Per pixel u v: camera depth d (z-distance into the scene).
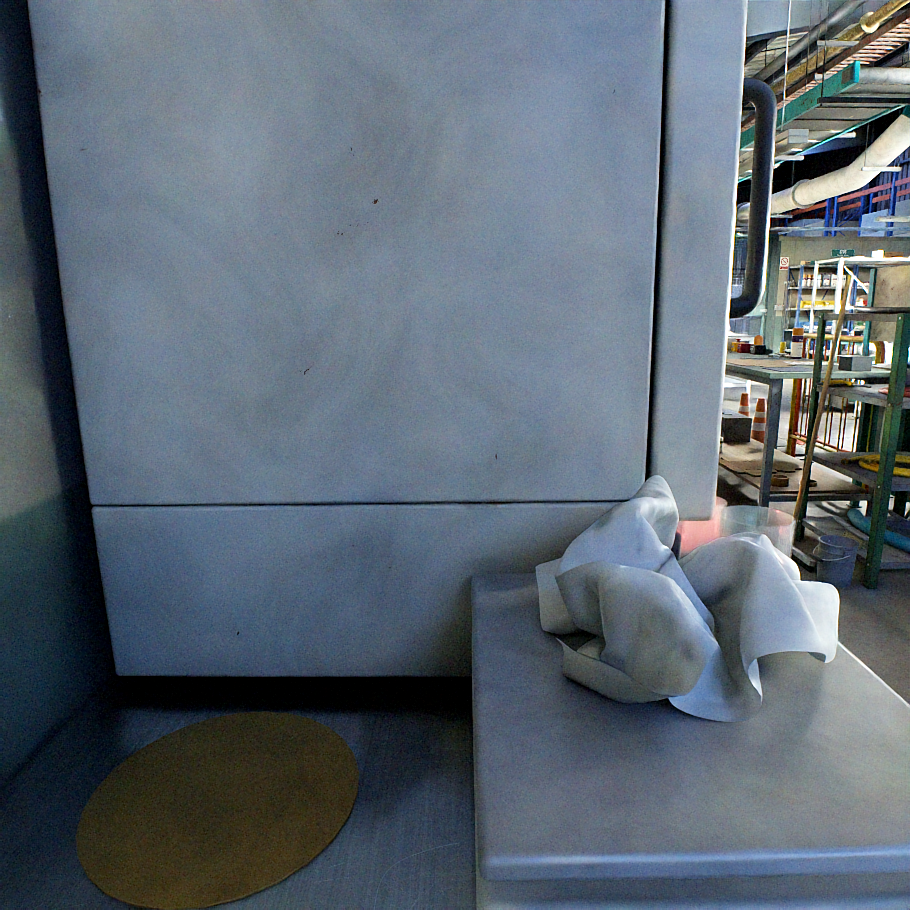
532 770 0.269
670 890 0.249
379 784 0.415
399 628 0.500
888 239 10.876
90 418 0.468
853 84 4.304
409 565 0.489
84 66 0.416
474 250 0.438
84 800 0.401
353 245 0.439
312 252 0.440
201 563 0.491
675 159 0.425
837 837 0.229
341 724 0.478
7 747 0.421
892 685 2.012
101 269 0.444
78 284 0.447
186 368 0.459
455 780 0.418
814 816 0.240
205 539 0.487
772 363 3.756
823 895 0.245
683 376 0.457
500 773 0.268
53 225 0.439
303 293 0.446
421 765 0.433
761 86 0.460
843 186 7.846
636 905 0.245
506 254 0.439
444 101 0.418
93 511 0.484
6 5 0.423
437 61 0.413
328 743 0.453
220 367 0.458
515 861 0.226
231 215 0.435
